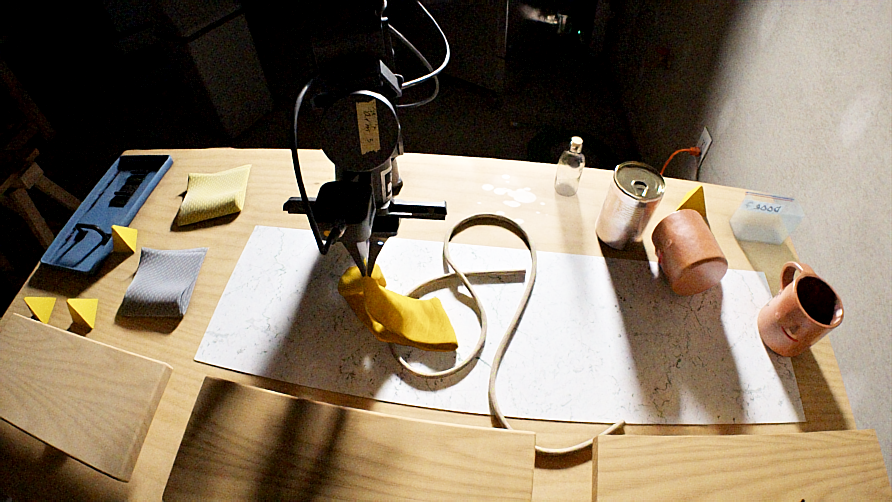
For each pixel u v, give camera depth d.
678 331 0.481
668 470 0.322
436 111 2.042
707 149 1.102
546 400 0.440
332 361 0.477
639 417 0.419
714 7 1.011
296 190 0.663
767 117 0.794
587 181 0.654
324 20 0.305
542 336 0.490
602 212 0.557
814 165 0.636
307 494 0.324
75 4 3.896
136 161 0.747
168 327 0.506
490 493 0.324
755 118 0.845
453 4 1.712
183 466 0.333
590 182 0.653
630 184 0.499
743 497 0.296
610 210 0.531
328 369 0.471
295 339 0.495
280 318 0.514
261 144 1.949
